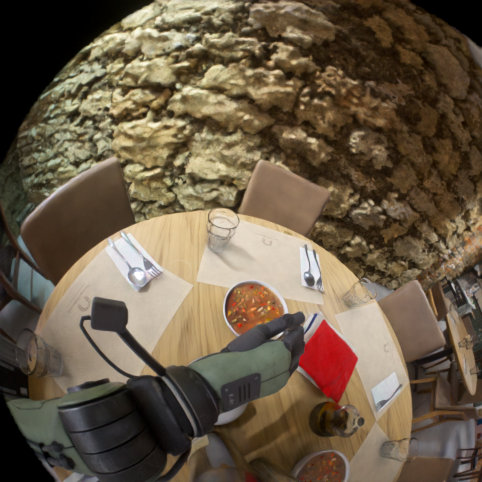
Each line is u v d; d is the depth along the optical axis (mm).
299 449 268
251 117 678
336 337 462
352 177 1036
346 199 1163
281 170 796
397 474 265
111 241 306
